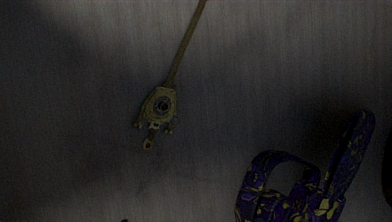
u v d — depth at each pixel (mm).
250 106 414
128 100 368
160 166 392
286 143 439
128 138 375
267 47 407
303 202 438
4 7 317
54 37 335
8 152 340
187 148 399
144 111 374
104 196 379
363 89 462
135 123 372
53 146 353
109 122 366
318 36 425
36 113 342
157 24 363
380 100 474
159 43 367
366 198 499
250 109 414
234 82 402
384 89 473
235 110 409
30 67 333
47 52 335
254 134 422
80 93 352
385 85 472
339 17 430
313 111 443
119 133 371
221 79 396
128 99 368
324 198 429
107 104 362
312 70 431
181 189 405
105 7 344
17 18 322
